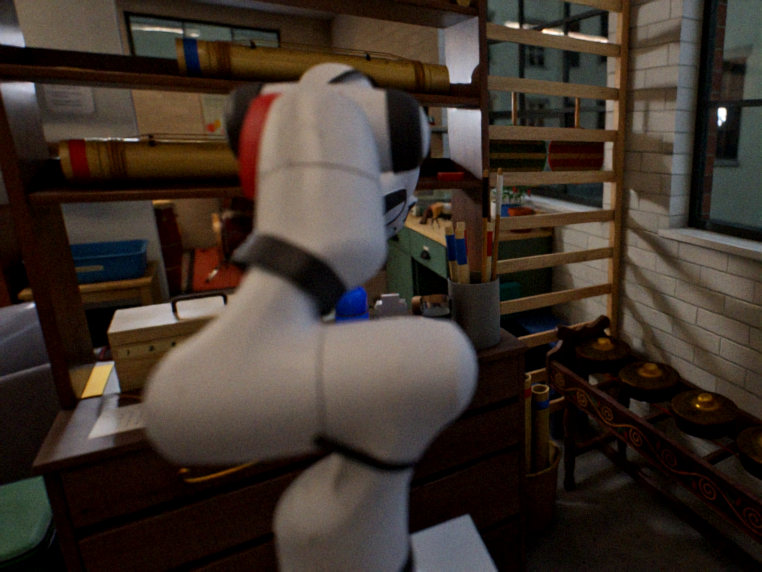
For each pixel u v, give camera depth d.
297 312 0.432
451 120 1.458
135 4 4.934
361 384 0.421
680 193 1.878
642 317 2.061
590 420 2.440
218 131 5.512
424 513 1.235
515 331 2.455
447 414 0.464
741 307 1.656
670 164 1.831
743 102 1.677
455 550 0.700
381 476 0.444
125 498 0.878
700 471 1.336
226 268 4.825
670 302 1.920
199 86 0.966
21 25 2.395
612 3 1.842
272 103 0.503
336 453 0.423
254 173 0.503
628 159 2.010
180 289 4.108
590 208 2.350
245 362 0.398
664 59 1.791
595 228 2.243
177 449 0.387
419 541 0.713
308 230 0.445
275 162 0.465
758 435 1.360
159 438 0.381
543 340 1.980
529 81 1.715
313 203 0.454
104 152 0.950
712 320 1.763
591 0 1.789
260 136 0.498
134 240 2.739
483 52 1.269
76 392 0.963
